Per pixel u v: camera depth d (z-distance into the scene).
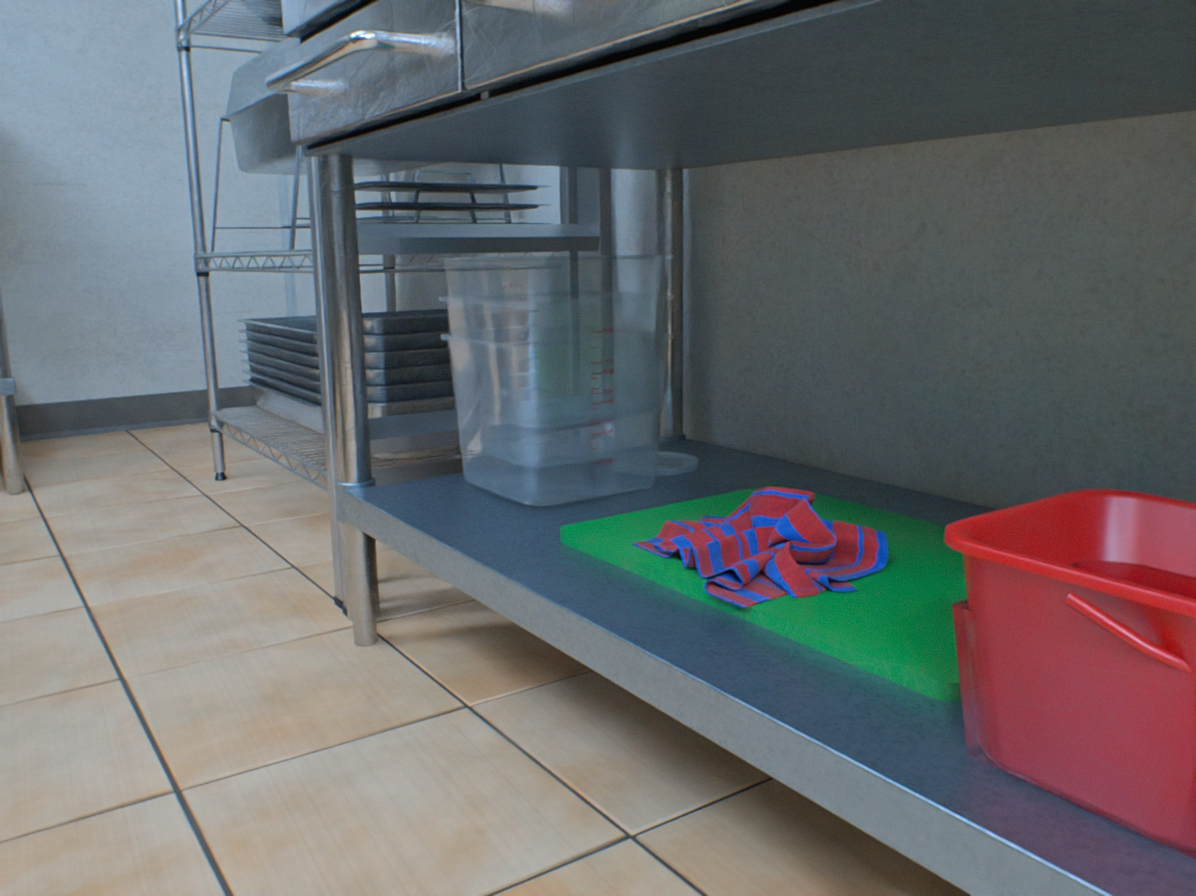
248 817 0.876
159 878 0.790
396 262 2.398
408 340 1.574
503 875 0.790
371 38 0.815
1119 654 0.456
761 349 1.387
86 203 2.726
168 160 2.827
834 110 0.835
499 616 1.359
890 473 1.224
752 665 0.676
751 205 1.368
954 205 1.102
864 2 0.473
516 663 1.202
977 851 0.484
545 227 1.441
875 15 0.494
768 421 1.393
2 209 2.615
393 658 1.221
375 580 1.249
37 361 2.718
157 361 2.894
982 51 0.587
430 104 0.837
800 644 0.711
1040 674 0.495
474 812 0.881
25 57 2.591
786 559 0.786
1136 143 0.929
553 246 1.410
